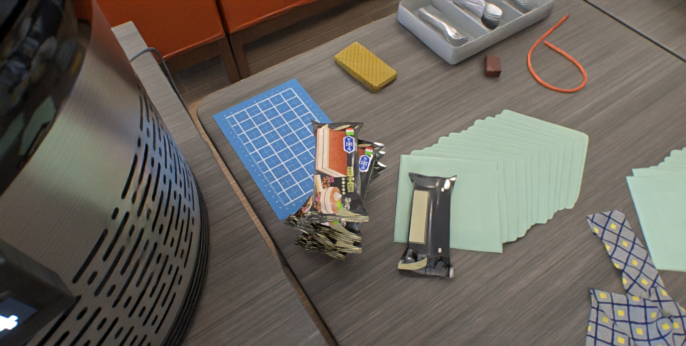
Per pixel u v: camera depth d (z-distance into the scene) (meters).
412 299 0.602
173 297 0.414
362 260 0.636
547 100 0.813
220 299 0.475
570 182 0.706
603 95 0.818
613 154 0.739
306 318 0.462
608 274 0.619
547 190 0.693
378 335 0.575
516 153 0.733
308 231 0.576
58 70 0.231
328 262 0.635
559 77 0.847
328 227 0.553
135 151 0.321
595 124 0.778
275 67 0.875
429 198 0.663
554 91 0.826
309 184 0.710
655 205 0.675
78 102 0.253
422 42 0.913
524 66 0.866
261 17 1.704
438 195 0.664
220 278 0.488
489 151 0.735
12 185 0.212
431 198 0.663
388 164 0.734
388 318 0.588
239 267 0.496
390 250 0.644
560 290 0.606
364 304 0.599
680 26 0.931
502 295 0.604
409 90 0.833
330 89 0.837
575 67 0.863
